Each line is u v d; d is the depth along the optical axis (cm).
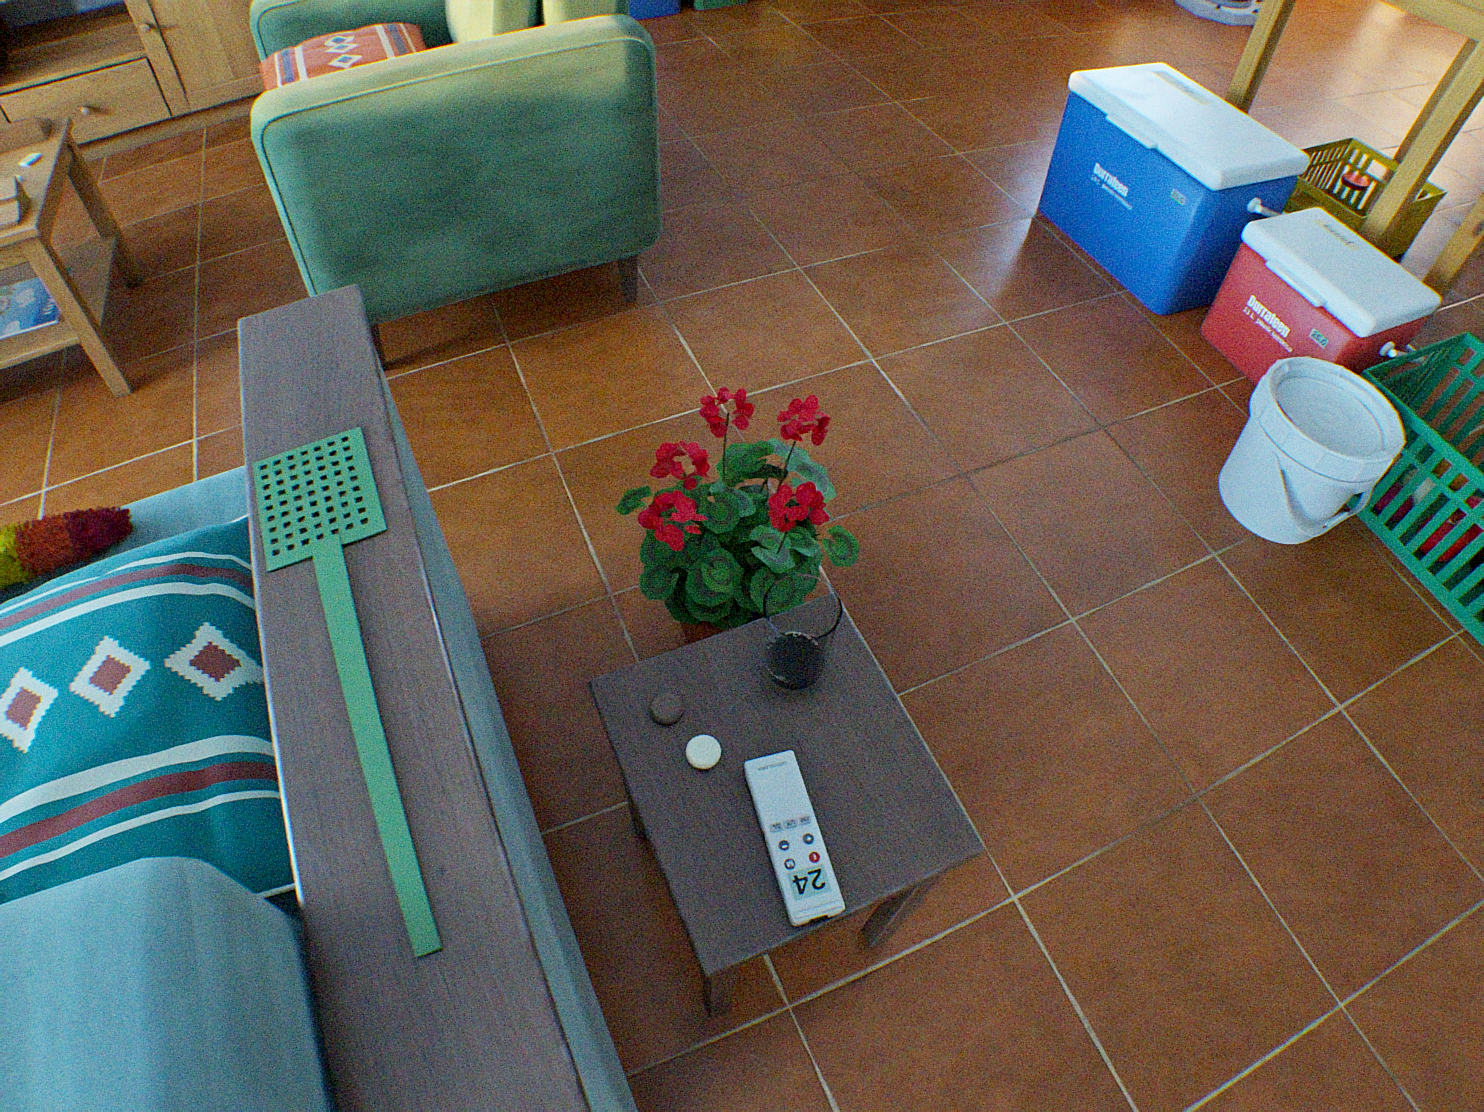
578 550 144.1
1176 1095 92.3
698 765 78.5
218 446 159.9
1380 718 122.3
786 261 193.1
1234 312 168.2
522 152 143.2
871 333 177.6
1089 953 103.6
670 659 86.2
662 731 81.4
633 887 110.5
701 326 179.0
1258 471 138.6
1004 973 102.6
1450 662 128.1
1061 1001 100.1
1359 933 102.7
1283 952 101.9
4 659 65.5
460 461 156.5
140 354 178.0
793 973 103.5
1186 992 99.7
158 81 235.2
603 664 131.1
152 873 40.4
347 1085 43.7
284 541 67.1
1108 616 135.3
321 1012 46.2
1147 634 133.1
